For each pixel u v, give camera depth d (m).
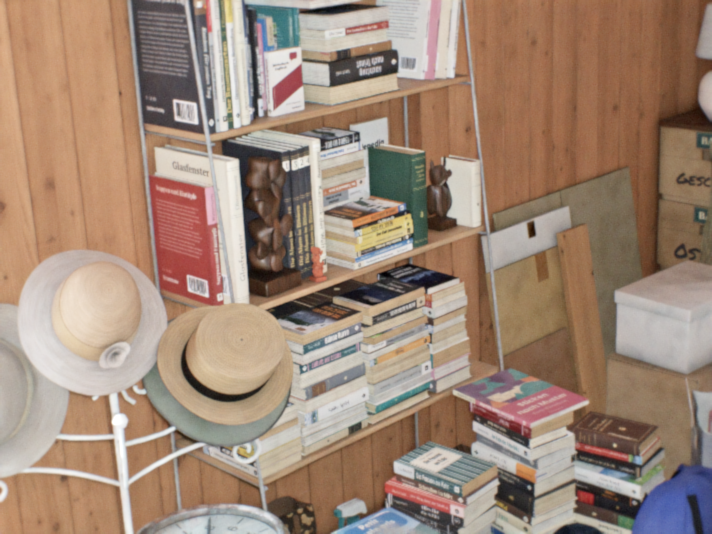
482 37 3.323
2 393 2.208
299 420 2.704
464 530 2.680
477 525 2.713
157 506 2.831
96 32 2.487
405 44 2.962
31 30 2.386
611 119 3.823
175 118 2.514
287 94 2.622
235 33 2.481
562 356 3.658
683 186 4.001
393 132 3.149
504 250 3.496
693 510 2.935
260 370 2.311
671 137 3.987
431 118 3.240
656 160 4.049
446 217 3.060
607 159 3.849
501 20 3.366
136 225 2.644
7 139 2.393
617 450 3.130
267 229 2.612
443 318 2.972
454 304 2.999
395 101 3.133
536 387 2.975
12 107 2.388
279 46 2.681
